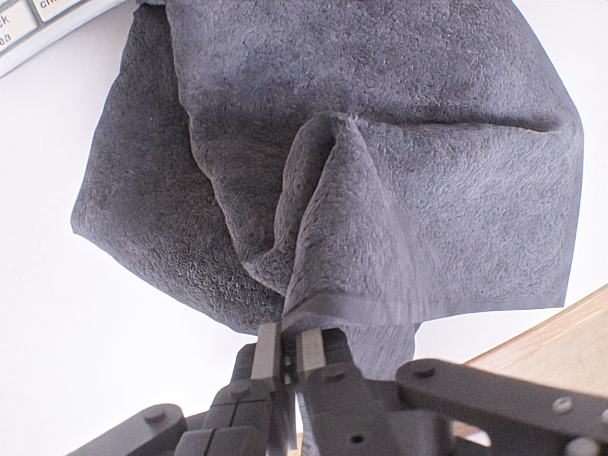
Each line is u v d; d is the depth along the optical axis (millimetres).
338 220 143
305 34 205
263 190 181
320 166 167
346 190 148
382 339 191
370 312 136
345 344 119
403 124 206
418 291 189
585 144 239
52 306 239
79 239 234
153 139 210
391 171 209
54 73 220
